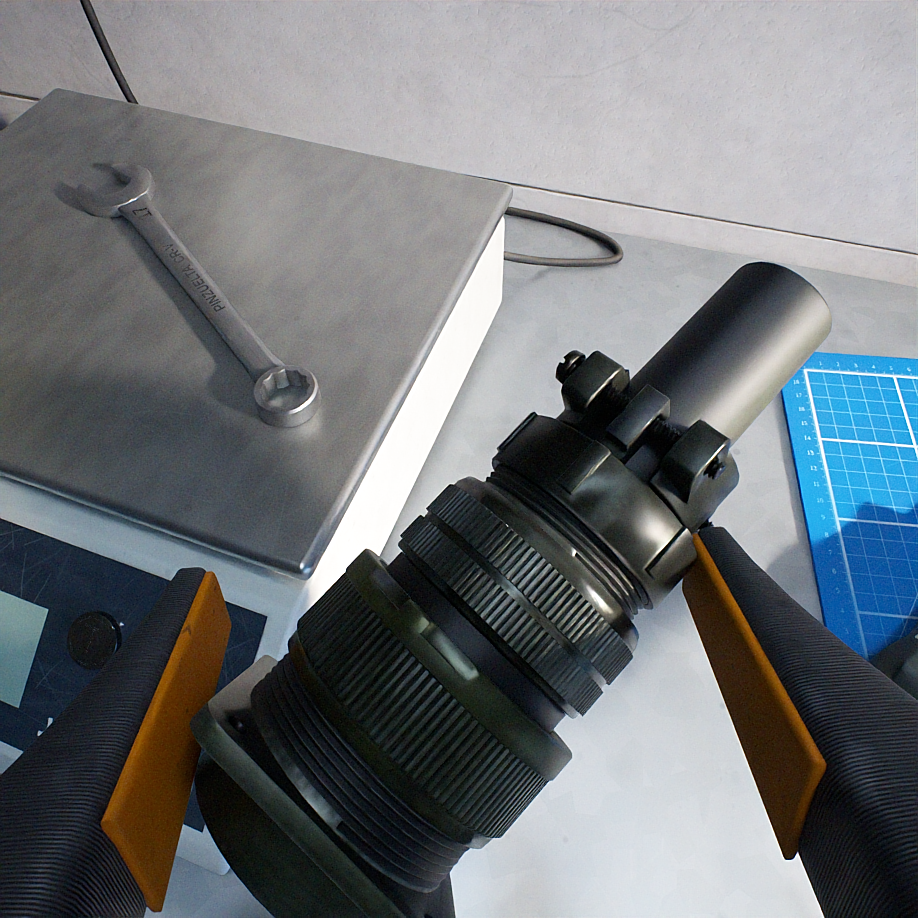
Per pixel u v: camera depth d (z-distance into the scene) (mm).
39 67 561
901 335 453
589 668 79
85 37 527
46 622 291
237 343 313
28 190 391
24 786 64
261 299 340
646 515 80
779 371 92
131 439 294
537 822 300
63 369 317
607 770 311
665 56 417
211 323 326
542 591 77
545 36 428
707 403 89
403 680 73
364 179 392
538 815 302
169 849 72
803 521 379
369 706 73
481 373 440
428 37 450
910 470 393
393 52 465
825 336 95
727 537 90
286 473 284
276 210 378
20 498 302
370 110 503
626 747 316
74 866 59
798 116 421
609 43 421
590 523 79
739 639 77
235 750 70
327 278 348
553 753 77
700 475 80
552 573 77
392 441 324
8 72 574
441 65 462
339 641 77
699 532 92
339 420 298
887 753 62
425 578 81
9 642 293
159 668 77
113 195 376
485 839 78
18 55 558
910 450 400
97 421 300
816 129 424
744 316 91
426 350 323
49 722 288
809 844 67
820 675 70
